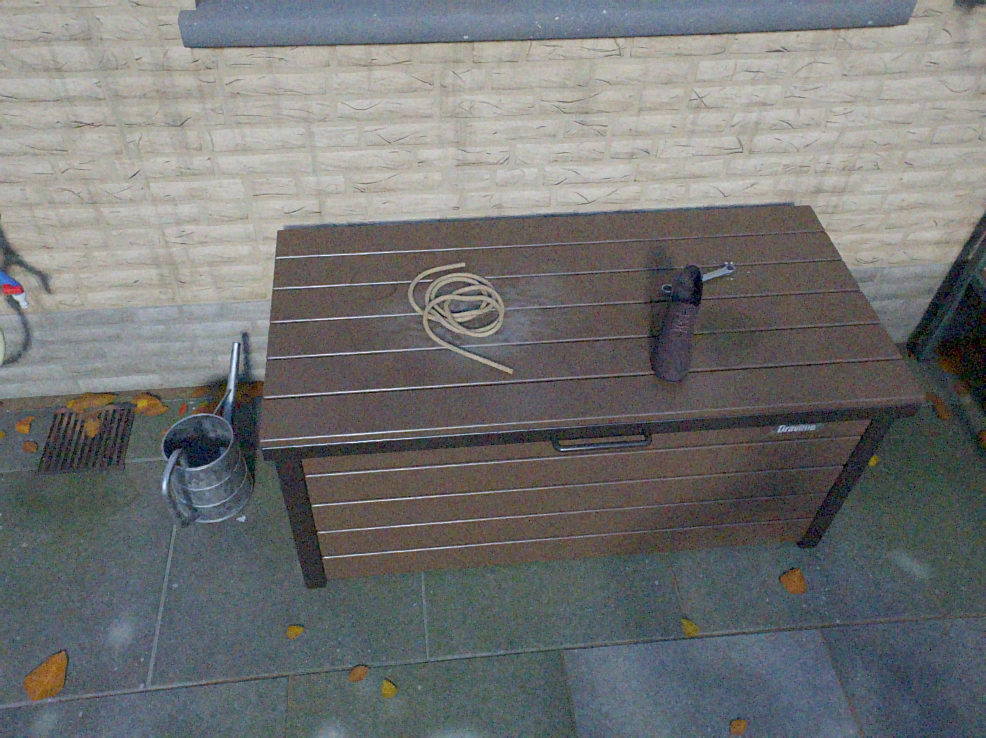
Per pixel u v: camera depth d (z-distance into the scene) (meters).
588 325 1.736
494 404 1.589
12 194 1.874
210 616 1.927
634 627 1.928
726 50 1.793
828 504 1.928
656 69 1.807
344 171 1.914
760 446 1.738
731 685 1.847
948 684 1.864
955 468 2.252
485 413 1.573
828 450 1.774
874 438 1.750
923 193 2.137
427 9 1.649
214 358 2.309
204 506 2.030
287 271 1.827
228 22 1.601
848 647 1.912
